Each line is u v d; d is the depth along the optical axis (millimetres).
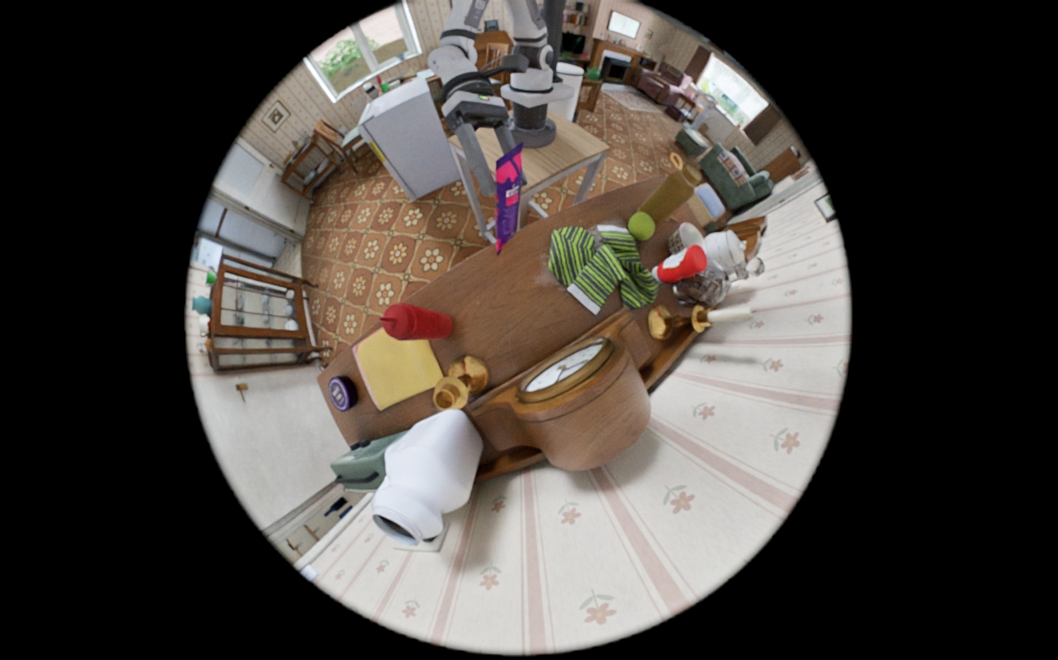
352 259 1293
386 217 1321
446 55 82
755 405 113
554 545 137
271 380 531
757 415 99
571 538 140
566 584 67
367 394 394
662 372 348
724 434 132
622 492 177
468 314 410
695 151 1254
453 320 409
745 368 177
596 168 556
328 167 1142
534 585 76
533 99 281
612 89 1533
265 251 1009
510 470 332
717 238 318
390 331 231
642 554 68
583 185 680
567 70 727
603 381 184
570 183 1338
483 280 416
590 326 408
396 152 805
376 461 238
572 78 809
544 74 215
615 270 374
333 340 1236
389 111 499
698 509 75
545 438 205
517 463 333
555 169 444
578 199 777
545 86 253
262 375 505
